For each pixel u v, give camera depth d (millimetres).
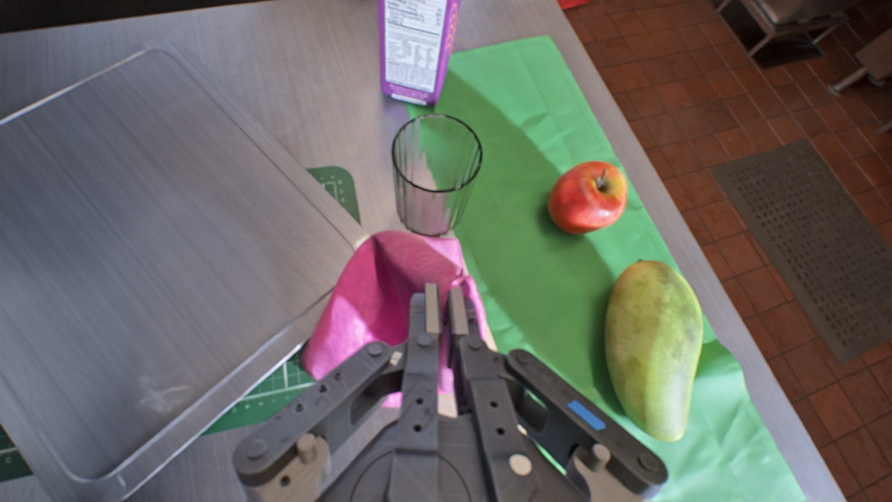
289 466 101
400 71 343
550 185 366
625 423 296
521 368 130
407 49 319
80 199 276
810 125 1714
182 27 382
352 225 297
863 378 1326
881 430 1270
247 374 253
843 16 1777
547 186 365
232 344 255
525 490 87
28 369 237
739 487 294
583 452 112
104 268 262
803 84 1801
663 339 266
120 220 275
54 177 280
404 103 382
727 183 1537
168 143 299
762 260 1445
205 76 328
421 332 141
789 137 1675
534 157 376
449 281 171
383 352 131
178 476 256
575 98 408
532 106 397
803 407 1266
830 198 1569
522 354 134
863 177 1644
